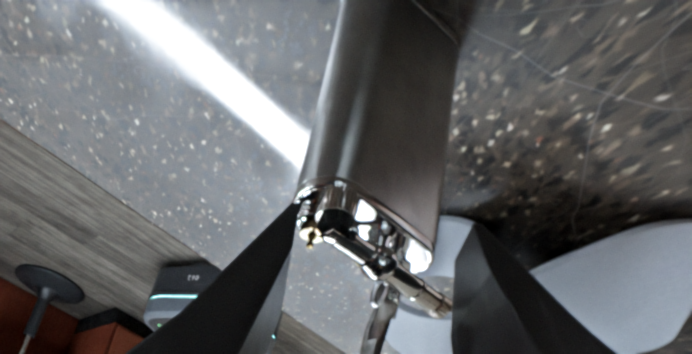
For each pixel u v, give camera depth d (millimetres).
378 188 96
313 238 99
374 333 102
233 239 225
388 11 107
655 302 163
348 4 112
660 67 117
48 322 3065
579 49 115
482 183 155
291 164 175
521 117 131
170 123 176
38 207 2120
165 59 153
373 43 104
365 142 96
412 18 111
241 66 147
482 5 112
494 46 118
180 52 149
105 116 182
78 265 2488
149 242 2089
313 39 132
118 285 2548
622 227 153
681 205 144
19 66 173
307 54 136
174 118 173
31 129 202
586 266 153
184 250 2060
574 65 118
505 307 73
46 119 194
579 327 68
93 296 2773
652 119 126
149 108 173
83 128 192
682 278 156
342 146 96
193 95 162
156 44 149
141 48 152
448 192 163
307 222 99
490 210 163
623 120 127
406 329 174
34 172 1904
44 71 172
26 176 1944
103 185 220
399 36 107
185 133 178
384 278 95
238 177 189
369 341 100
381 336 103
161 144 186
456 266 96
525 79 122
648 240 148
